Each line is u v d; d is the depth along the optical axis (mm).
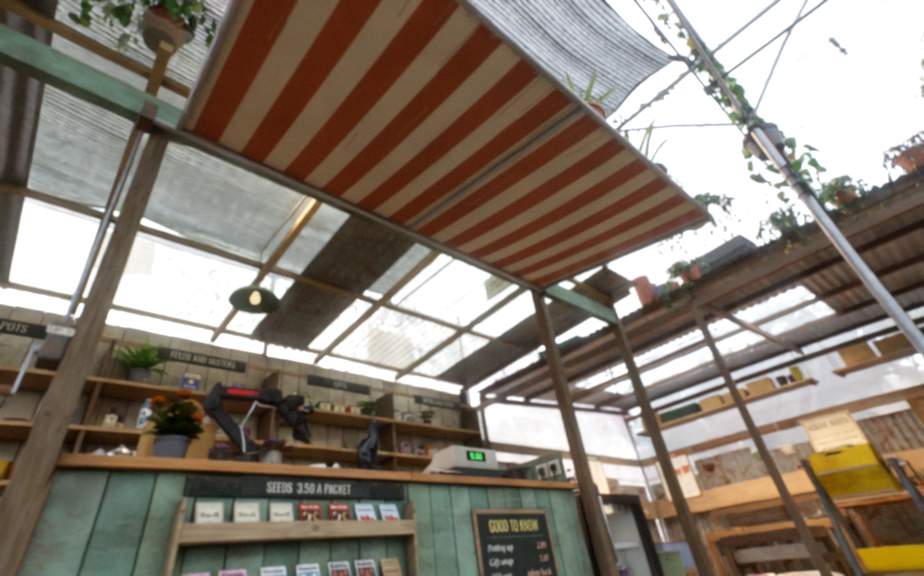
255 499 1567
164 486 1422
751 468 6228
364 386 4169
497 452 5321
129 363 3159
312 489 1694
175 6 1889
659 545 5605
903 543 5068
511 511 2272
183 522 1409
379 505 1845
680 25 2957
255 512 1532
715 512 6263
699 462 6716
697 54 3174
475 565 2002
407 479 1959
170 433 1626
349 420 4032
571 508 2593
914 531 5037
